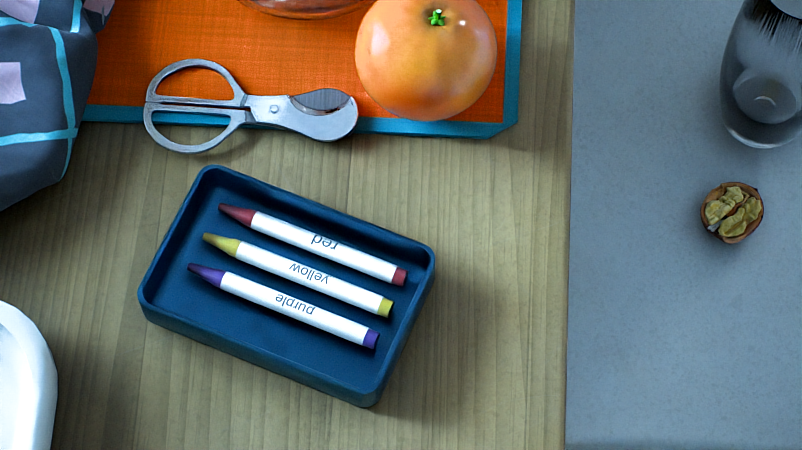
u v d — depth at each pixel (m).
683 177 1.164
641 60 1.198
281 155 0.842
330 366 0.799
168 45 0.861
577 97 1.188
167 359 0.802
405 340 0.797
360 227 0.807
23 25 0.826
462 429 0.789
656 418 1.100
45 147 0.817
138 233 0.827
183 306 0.810
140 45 0.861
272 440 0.787
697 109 1.184
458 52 0.804
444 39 0.803
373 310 0.801
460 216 0.829
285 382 0.798
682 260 1.141
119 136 0.846
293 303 0.799
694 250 1.144
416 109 0.813
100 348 0.805
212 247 0.821
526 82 0.856
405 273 0.805
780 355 1.116
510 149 0.842
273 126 0.842
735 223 1.129
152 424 0.791
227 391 0.796
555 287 0.815
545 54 0.862
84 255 0.822
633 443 1.096
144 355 0.803
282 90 0.851
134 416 0.792
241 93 0.847
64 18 0.845
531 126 0.847
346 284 0.803
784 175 1.165
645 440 1.096
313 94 0.847
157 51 0.860
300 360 0.800
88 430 0.790
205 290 0.813
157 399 0.795
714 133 1.177
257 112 0.842
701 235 1.148
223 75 0.851
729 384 1.109
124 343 0.805
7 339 0.787
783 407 1.103
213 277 0.805
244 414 0.792
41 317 0.811
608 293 1.133
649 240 1.147
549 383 0.797
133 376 0.799
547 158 0.841
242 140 0.845
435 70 0.801
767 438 1.095
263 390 0.796
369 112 0.846
